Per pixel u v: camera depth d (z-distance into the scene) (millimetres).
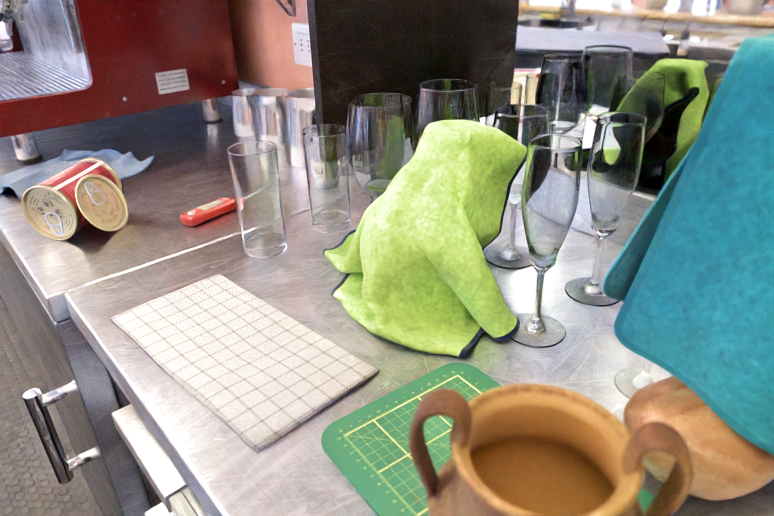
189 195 1013
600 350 602
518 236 839
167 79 1285
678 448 290
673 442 292
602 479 376
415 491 449
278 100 1180
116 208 909
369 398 547
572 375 569
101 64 1189
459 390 549
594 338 620
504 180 650
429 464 351
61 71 1428
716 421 400
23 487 1585
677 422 398
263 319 662
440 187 602
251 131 1313
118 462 879
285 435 509
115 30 1184
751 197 351
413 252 610
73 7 1203
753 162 343
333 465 478
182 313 677
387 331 608
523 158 631
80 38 1239
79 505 1528
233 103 1302
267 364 590
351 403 542
